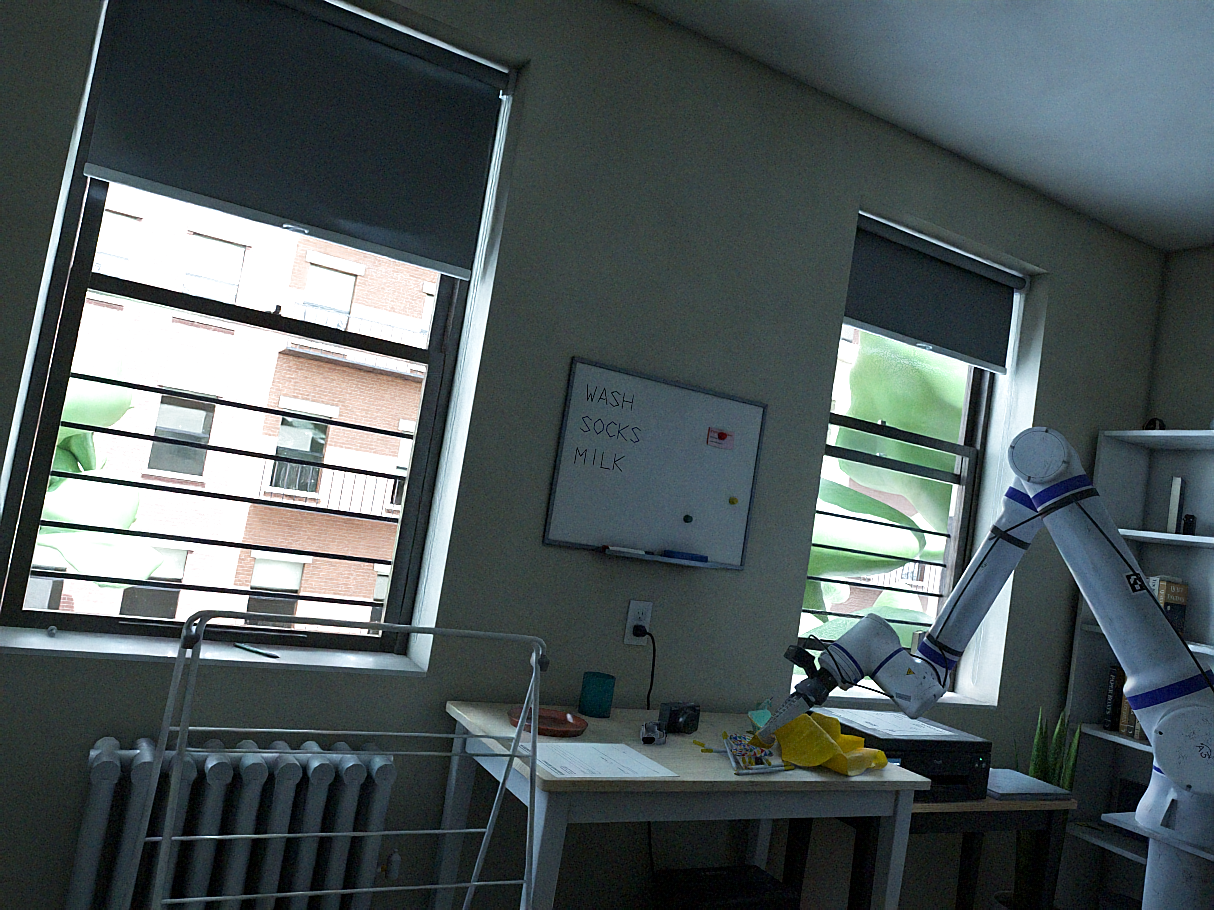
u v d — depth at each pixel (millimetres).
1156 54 2234
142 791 1682
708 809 1852
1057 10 2124
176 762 1315
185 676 1886
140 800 1681
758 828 2483
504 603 2219
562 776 1674
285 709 1980
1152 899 1841
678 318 2447
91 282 1959
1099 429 3309
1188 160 2738
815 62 2520
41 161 1755
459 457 2190
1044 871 2632
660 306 2420
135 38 1935
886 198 2800
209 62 2004
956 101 2609
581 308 2309
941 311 3085
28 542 1910
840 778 1988
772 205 2592
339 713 2035
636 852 2404
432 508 2302
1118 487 3288
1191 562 3188
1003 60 2365
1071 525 1838
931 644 2099
